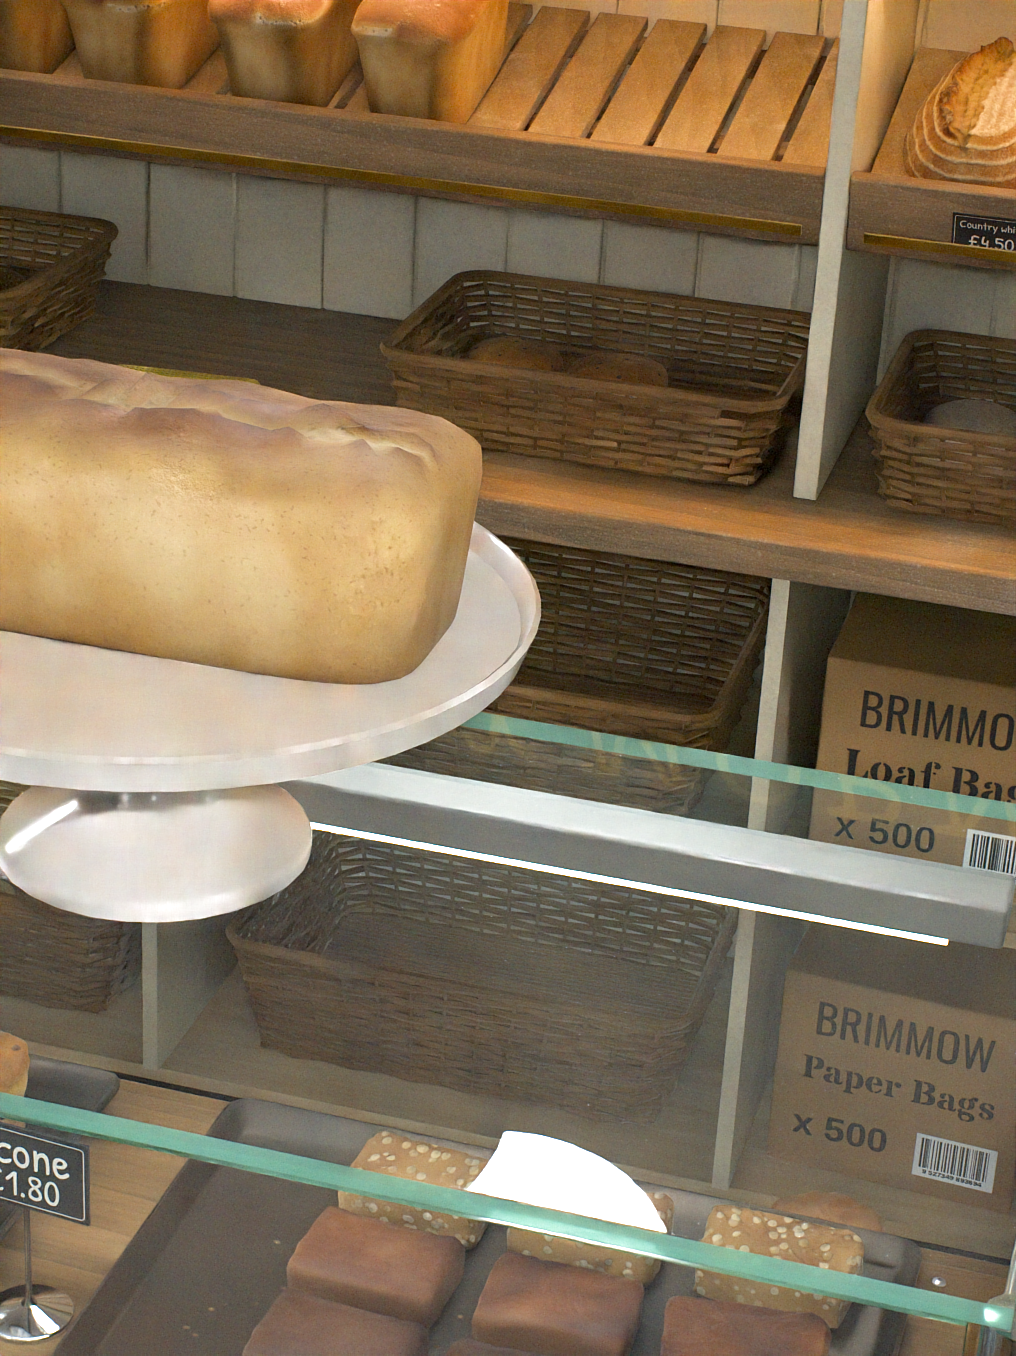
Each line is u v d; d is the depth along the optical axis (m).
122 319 3.129
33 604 0.883
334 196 3.139
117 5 2.714
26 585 0.880
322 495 0.839
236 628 0.865
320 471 0.846
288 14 2.671
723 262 3.040
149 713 0.848
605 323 3.008
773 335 2.962
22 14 2.776
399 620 0.858
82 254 3.025
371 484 0.841
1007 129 2.571
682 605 3.173
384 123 2.682
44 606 0.882
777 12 2.915
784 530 2.639
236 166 2.761
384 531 0.837
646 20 2.948
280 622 0.859
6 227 3.272
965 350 2.908
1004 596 2.571
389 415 0.891
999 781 2.745
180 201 3.195
